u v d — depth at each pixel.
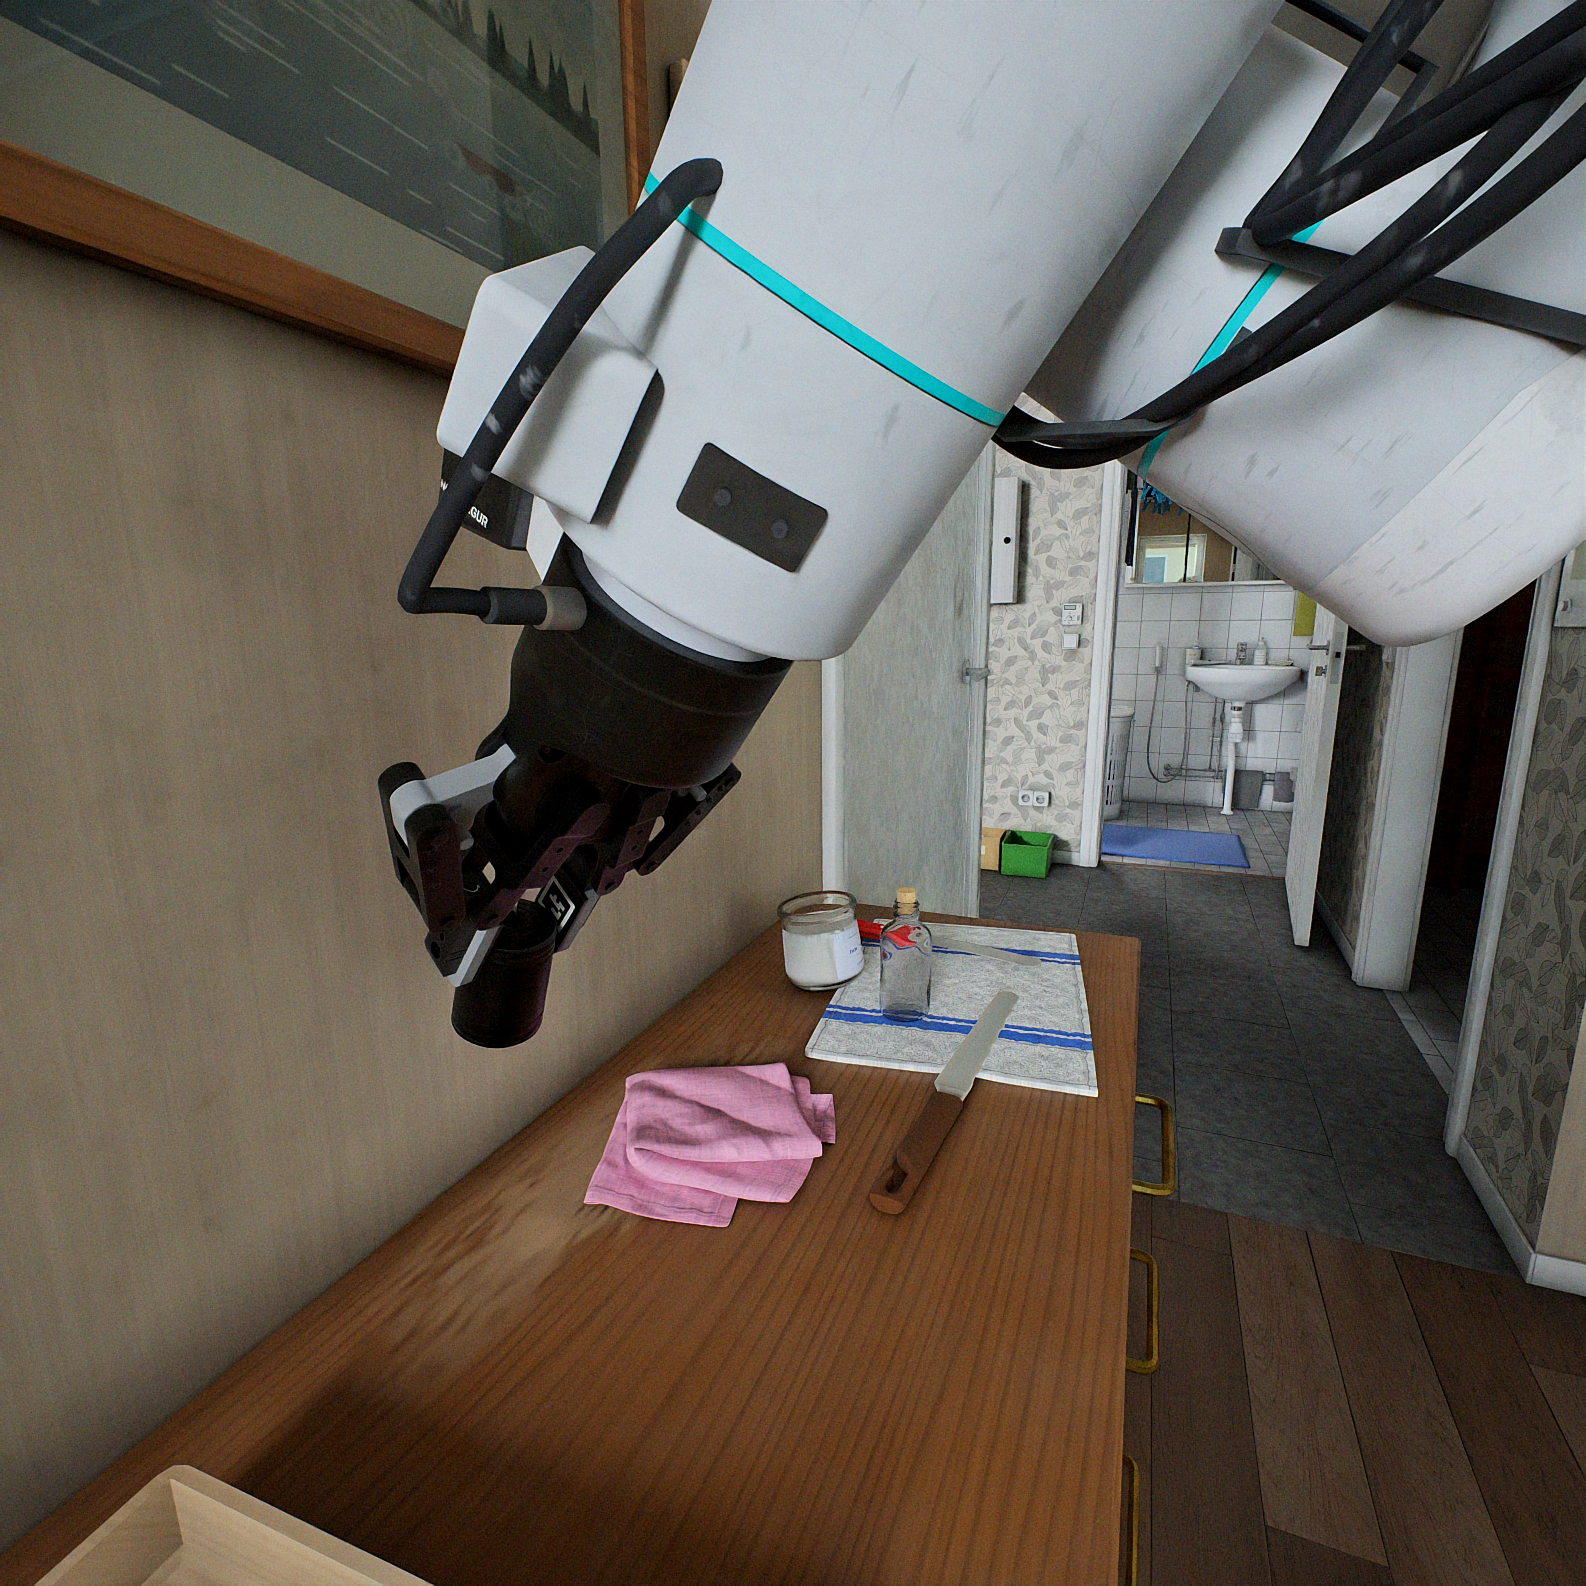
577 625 0.218
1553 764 1.475
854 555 0.198
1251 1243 1.515
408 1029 0.437
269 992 0.364
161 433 0.310
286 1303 0.383
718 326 0.167
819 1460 0.315
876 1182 0.457
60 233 0.266
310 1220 0.391
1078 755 3.733
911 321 0.163
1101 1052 0.607
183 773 0.325
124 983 0.311
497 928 0.297
